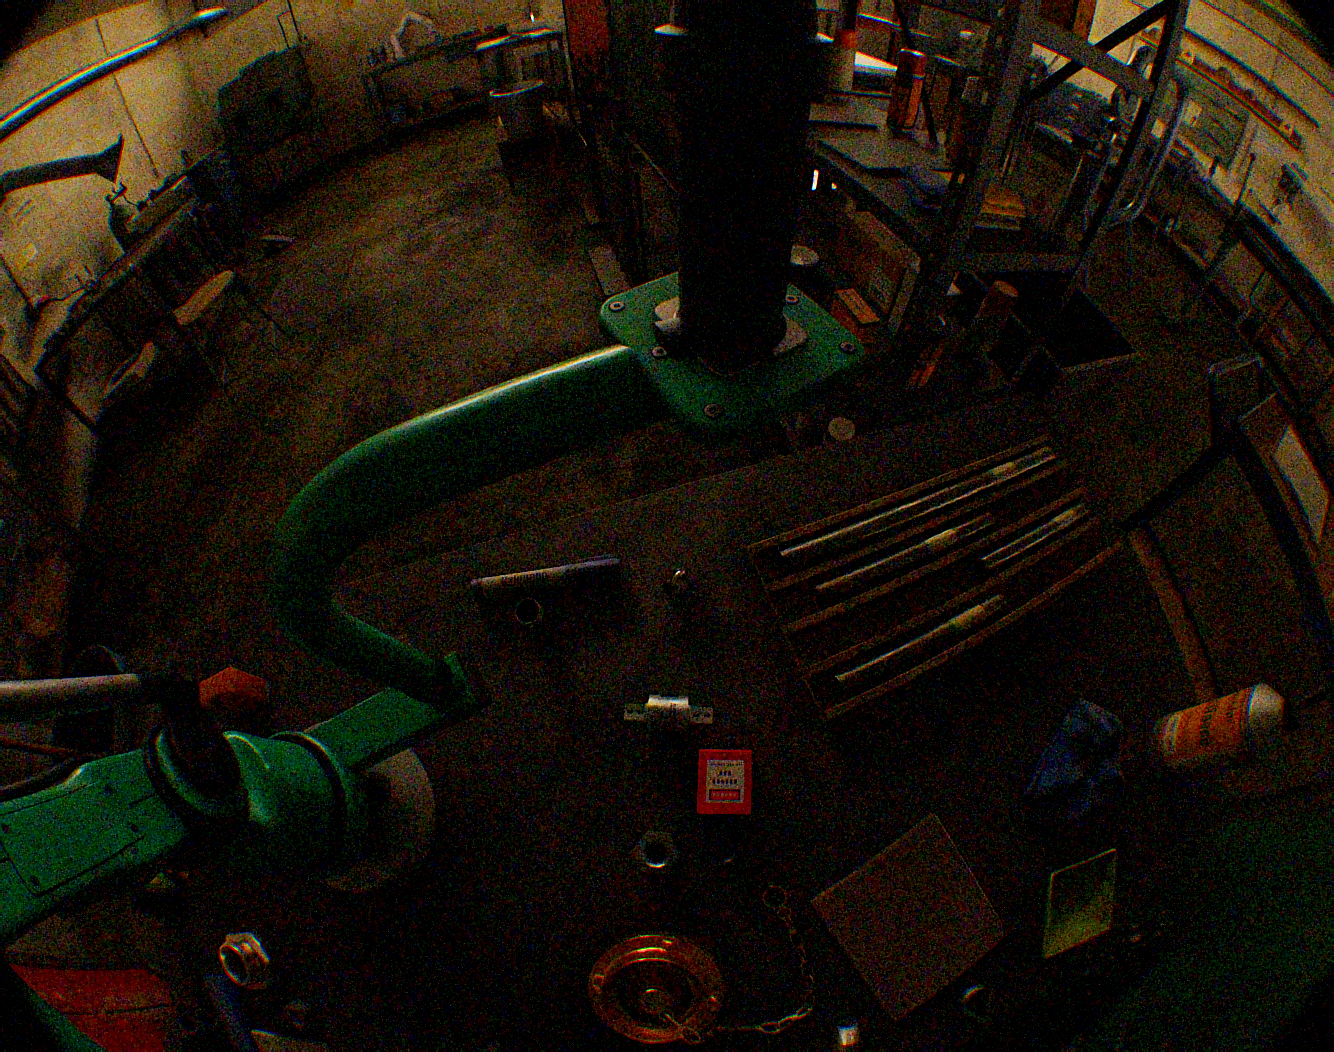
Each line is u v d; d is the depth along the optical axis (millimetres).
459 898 294
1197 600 1102
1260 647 952
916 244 577
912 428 491
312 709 367
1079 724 308
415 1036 220
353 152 3637
